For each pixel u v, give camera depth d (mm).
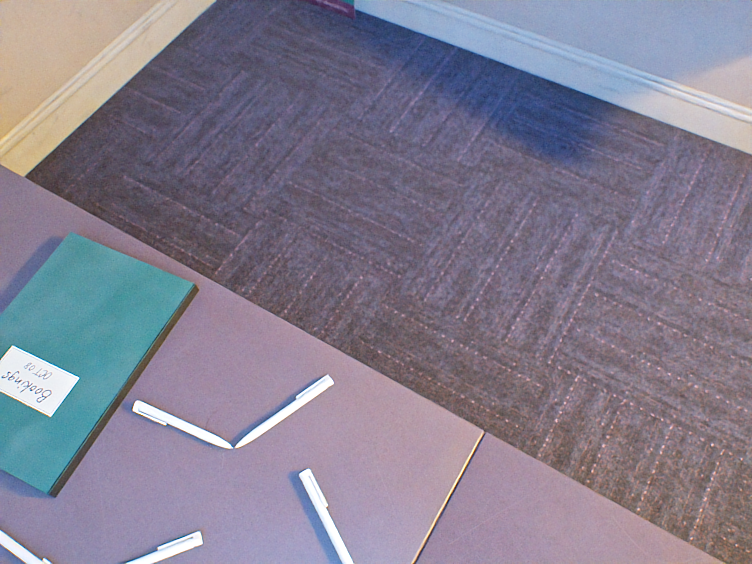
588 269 1959
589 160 2168
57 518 781
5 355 872
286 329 895
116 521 777
